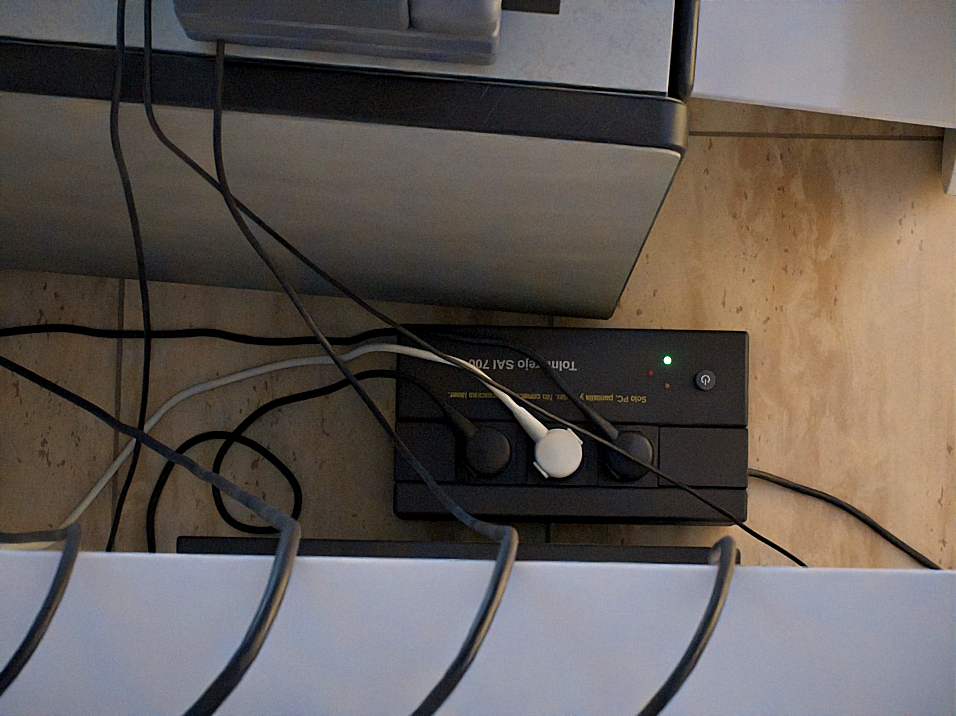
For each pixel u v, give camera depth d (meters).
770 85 1.703
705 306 1.994
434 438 1.883
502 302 1.926
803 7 1.709
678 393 1.886
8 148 1.420
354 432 1.983
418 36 1.203
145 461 1.981
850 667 0.614
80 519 1.976
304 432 1.983
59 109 1.288
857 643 0.615
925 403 1.986
